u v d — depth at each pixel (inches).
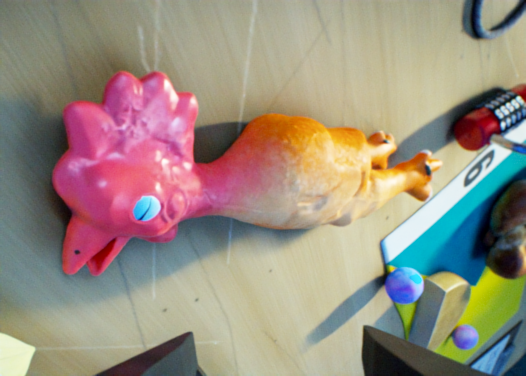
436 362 3.10
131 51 8.03
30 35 7.07
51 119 8.05
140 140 8.07
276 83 9.98
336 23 9.79
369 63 10.95
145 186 8.27
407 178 11.94
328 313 17.10
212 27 8.49
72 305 10.80
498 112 13.32
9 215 8.71
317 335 17.67
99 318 11.47
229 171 9.37
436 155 14.70
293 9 9.08
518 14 12.40
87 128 7.48
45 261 9.73
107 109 7.56
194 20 8.24
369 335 4.07
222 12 8.41
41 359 11.29
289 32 9.36
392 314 20.10
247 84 9.63
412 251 17.57
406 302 17.00
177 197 8.74
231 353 15.38
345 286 16.58
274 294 14.63
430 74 12.27
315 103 10.86
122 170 8.03
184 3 7.97
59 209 9.18
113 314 11.63
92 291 10.85
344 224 11.21
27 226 9.04
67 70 7.69
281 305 15.20
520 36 13.30
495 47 13.00
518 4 12.37
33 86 7.56
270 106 10.27
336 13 9.63
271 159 9.17
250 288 13.83
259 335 15.59
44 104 7.83
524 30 13.23
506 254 19.14
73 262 8.93
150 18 7.84
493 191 18.29
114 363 12.74
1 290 9.59
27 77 7.43
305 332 17.06
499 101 13.52
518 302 29.72
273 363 17.21
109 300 11.29
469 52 12.54
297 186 9.45
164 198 8.59
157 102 7.81
